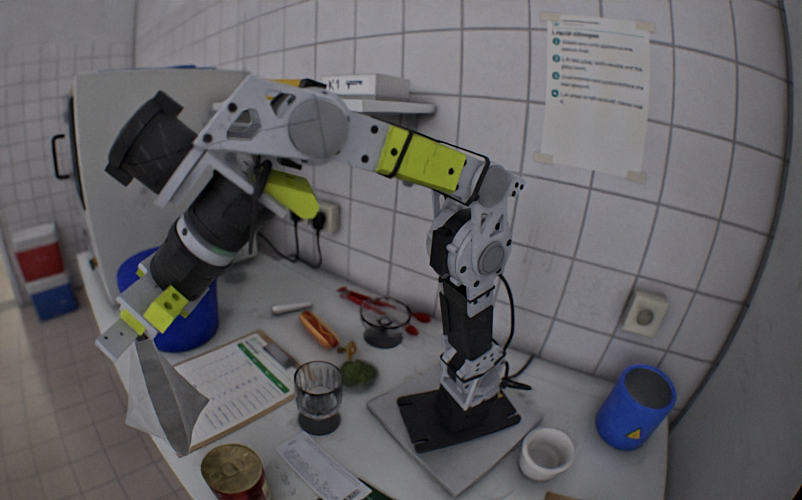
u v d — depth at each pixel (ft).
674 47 1.100
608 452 1.094
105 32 6.464
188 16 4.707
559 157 1.791
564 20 1.547
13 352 4.238
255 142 0.706
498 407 1.591
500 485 1.124
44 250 5.509
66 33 5.652
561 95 1.696
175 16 5.084
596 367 1.742
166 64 5.620
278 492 1.165
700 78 1.022
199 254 0.783
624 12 1.263
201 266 0.791
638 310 1.427
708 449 0.567
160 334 1.996
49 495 1.899
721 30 0.807
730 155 0.961
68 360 4.668
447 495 1.127
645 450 0.976
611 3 1.302
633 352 1.534
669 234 1.338
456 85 2.171
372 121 0.811
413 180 0.890
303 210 0.840
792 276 0.417
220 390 1.803
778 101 0.586
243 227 0.750
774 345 0.417
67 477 2.356
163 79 2.435
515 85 1.890
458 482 1.162
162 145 0.668
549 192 1.880
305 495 1.162
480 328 1.199
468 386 1.354
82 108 1.967
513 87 1.903
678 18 1.015
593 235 1.712
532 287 2.055
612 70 1.429
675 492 0.596
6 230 5.382
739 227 0.951
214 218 0.763
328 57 2.896
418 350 2.281
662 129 1.287
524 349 2.147
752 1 0.526
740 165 0.911
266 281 3.228
